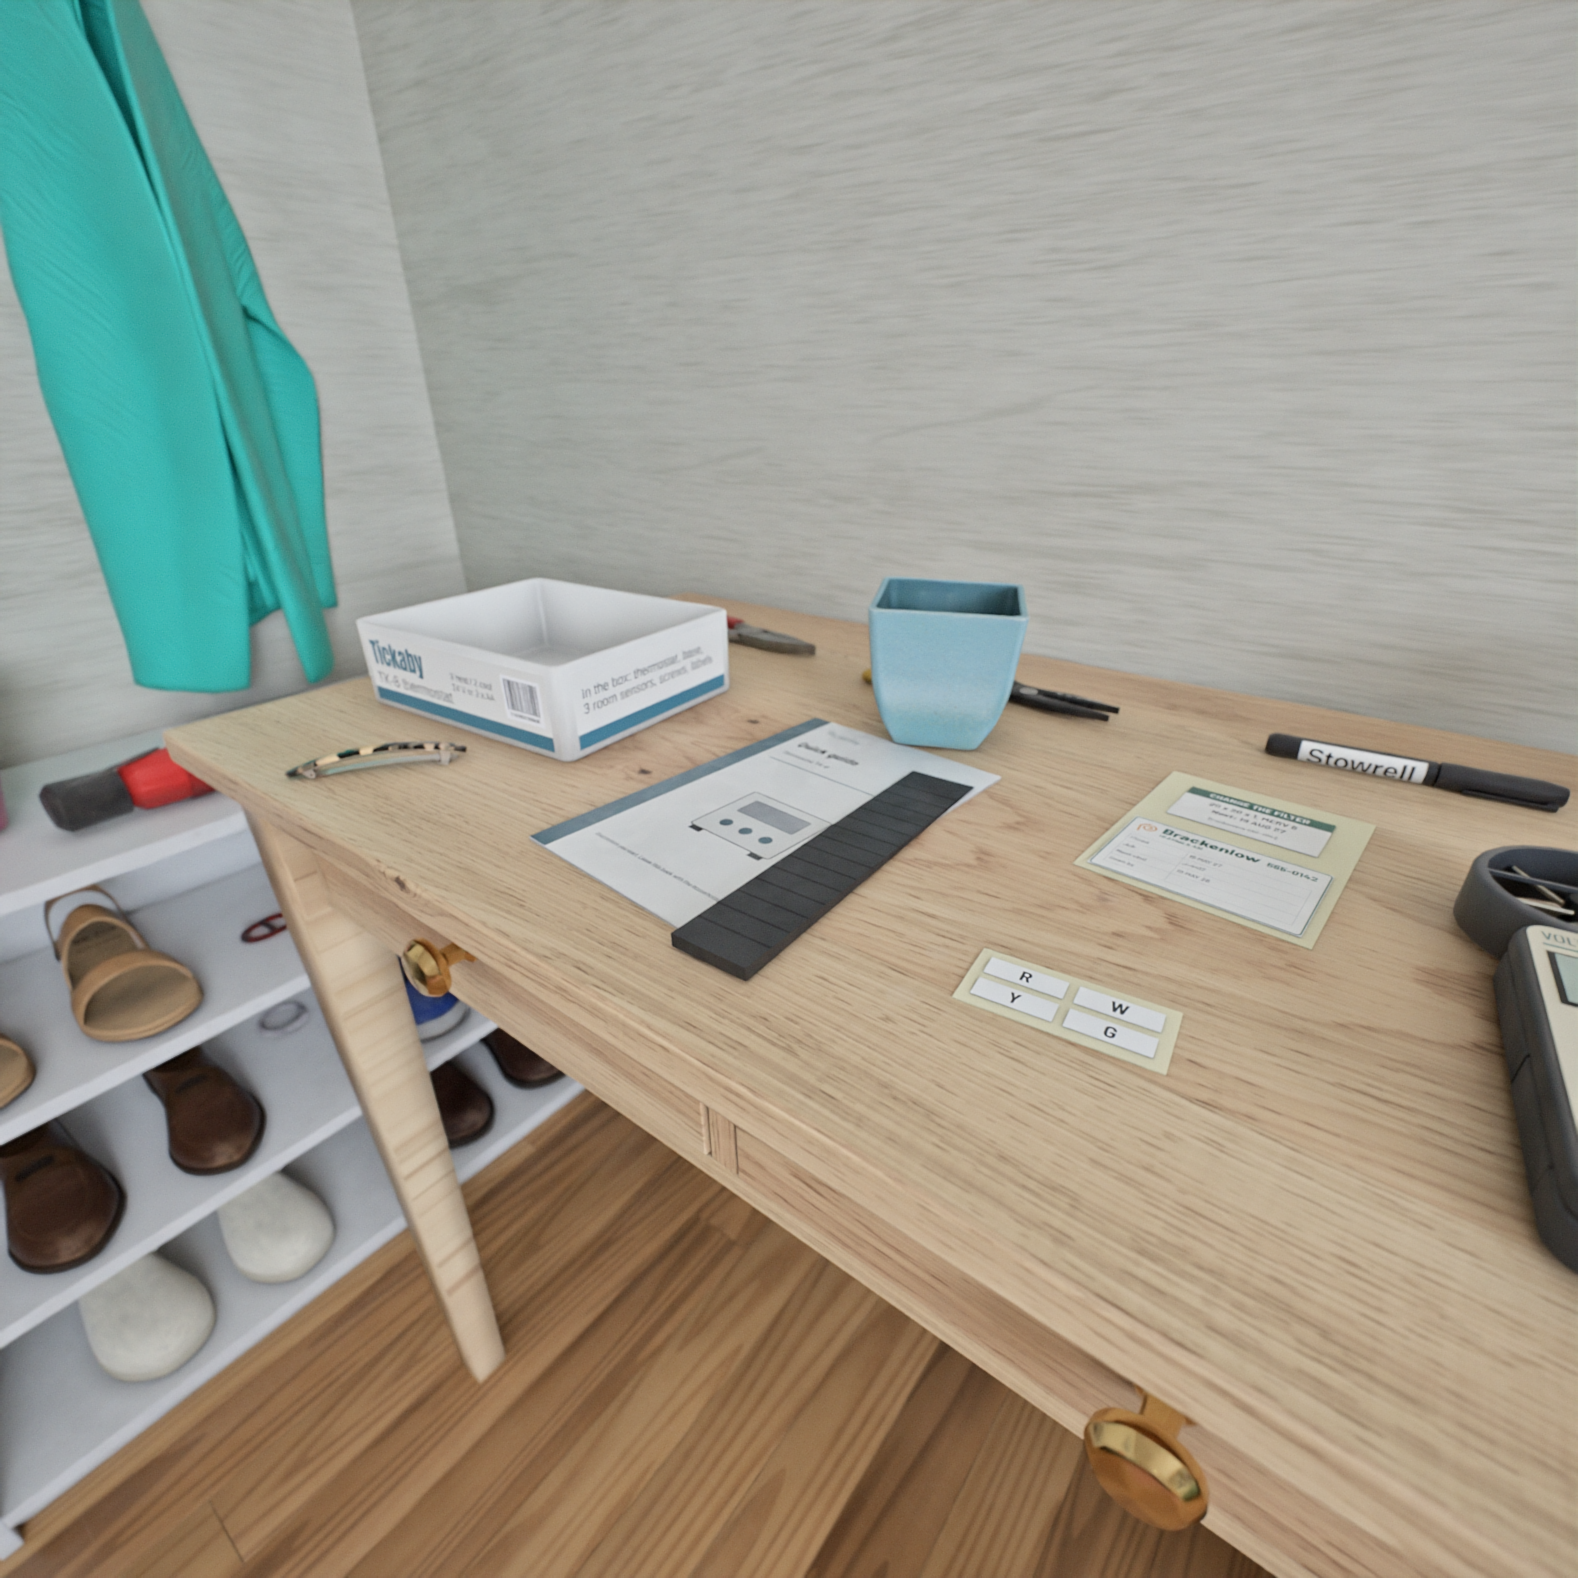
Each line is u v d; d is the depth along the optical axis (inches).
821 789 17.64
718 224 28.24
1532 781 16.68
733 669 25.31
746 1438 32.85
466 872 14.89
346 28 34.95
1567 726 19.62
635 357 32.68
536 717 18.95
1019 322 23.60
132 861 26.68
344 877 21.08
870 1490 31.28
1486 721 20.53
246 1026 40.83
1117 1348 7.91
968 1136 9.60
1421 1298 7.88
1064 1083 10.32
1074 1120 9.80
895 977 12.18
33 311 28.64
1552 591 18.88
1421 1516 6.50
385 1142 27.70
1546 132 16.37
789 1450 32.48
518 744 19.81
